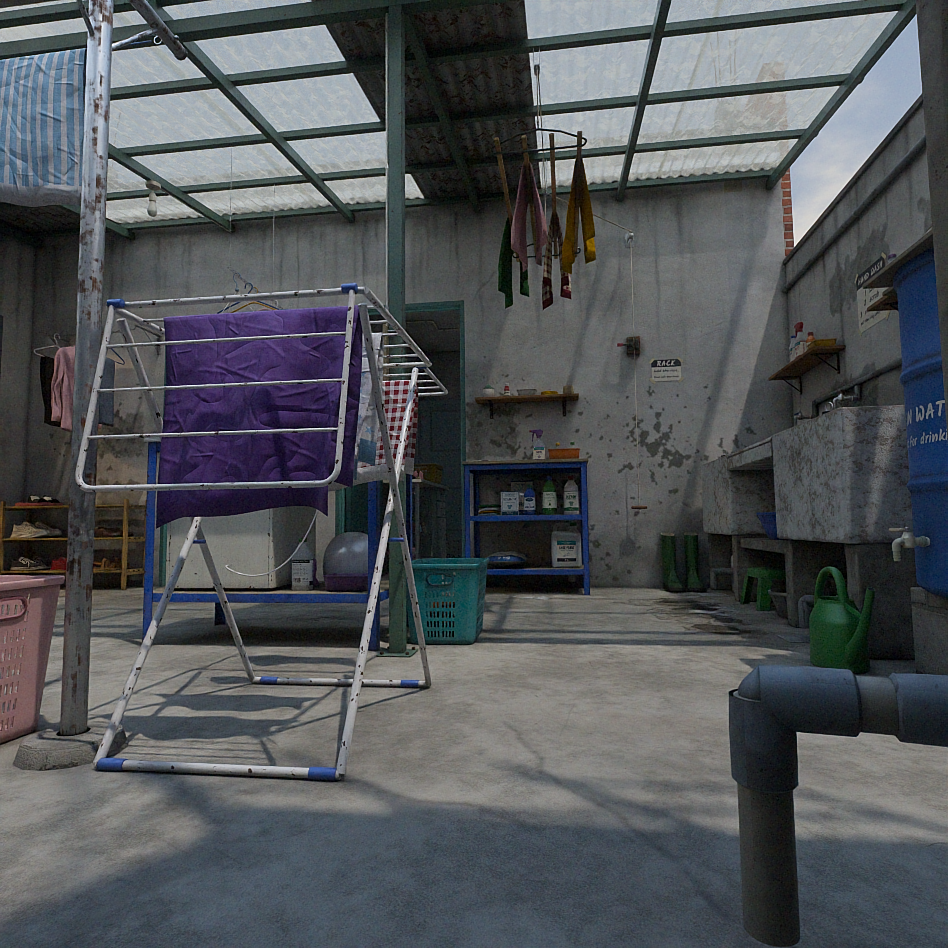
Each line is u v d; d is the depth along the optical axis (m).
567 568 4.035
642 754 1.237
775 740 0.380
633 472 4.425
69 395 4.657
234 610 3.428
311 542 2.824
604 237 4.584
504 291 3.662
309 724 1.448
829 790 1.062
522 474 4.533
